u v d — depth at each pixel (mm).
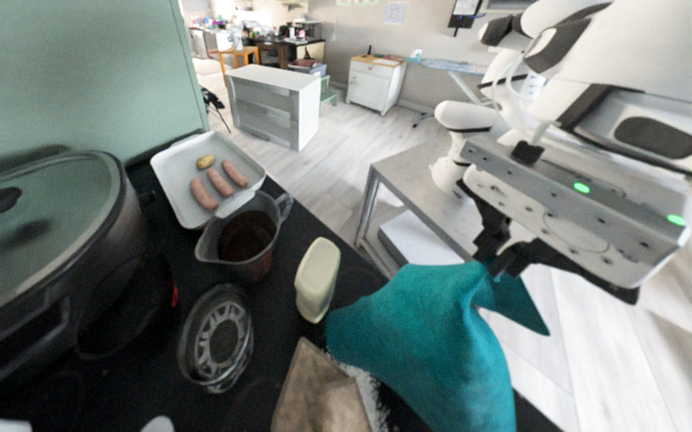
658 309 778
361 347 213
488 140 170
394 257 842
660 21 131
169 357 259
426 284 204
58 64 418
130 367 252
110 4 446
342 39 2646
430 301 190
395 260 837
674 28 126
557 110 160
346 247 377
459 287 180
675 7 128
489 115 526
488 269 183
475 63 1785
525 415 221
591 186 125
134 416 221
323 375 244
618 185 137
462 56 1832
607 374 641
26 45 381
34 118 417
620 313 769
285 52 2626
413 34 2050
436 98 2096
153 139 601
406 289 212
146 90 548
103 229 271
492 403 159
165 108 598
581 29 185
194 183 490
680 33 124
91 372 248
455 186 614
